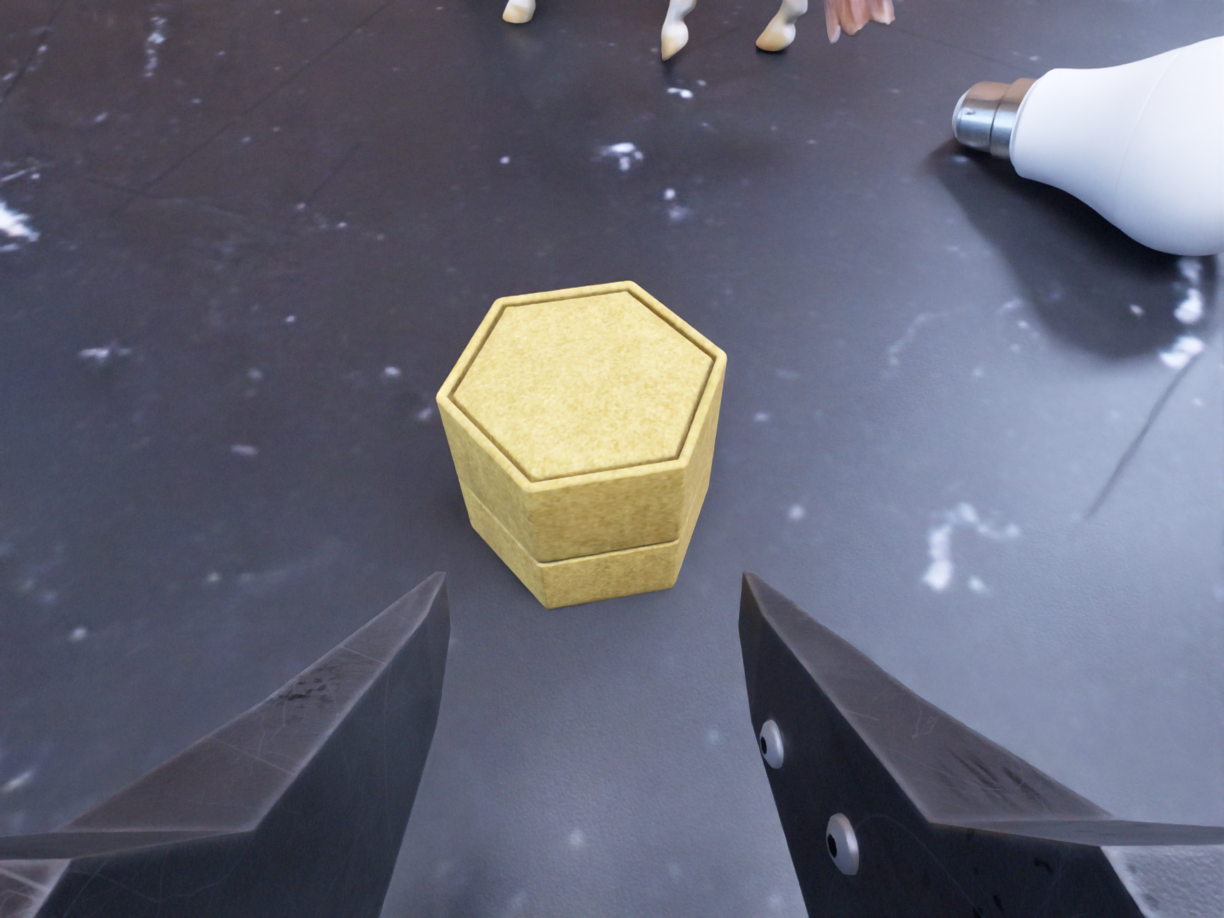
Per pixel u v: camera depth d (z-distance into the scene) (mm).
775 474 214
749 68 328
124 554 201
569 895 157
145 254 265
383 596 194
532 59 333
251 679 182
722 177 287
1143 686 181
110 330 245
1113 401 228
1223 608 192
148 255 264
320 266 261
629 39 341
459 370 169
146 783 74
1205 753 172
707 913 156
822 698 91
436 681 115
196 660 185
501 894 158
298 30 346
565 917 155
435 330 244
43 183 286
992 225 272
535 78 324
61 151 297
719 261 262
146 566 199
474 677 182
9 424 224
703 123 306
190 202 280
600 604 193
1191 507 208
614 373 167
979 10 355
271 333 244
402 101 315
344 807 87
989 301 251
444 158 294
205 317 248
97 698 180
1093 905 51
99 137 302
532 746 174
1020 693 180
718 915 155
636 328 174
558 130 304
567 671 183
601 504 160
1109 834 58
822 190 283
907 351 239
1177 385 231
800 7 319
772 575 197
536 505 156
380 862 98
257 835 69
